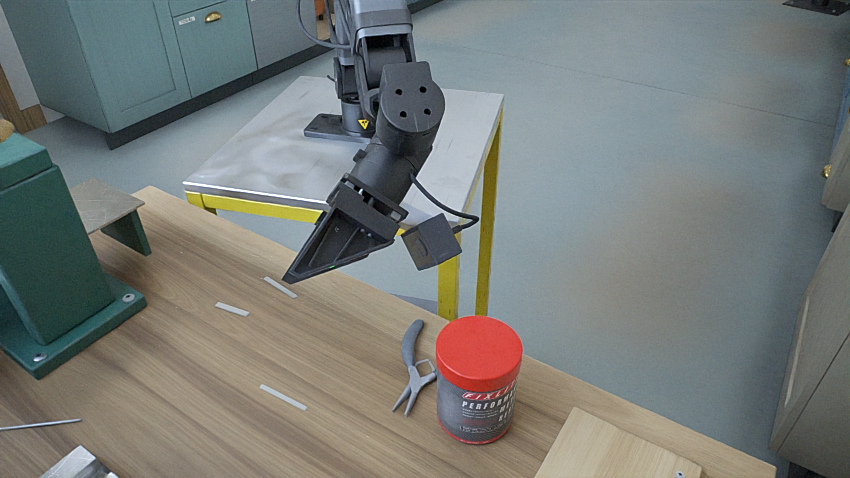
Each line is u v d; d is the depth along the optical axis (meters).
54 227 0.592
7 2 2.569
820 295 1.470
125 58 2.574
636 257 2.038
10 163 0.537
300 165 0.931
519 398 0.589
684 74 3.365
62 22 2.385
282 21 3.254
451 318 0.916
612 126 2.842
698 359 1.665
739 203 2.297
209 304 0.705
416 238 0.616
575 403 0.583
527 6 4.485
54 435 0.559
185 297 0.715
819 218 2.209
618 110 2.986
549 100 3.092
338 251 0.559
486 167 1.216
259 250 0.788
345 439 0.554
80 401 0.592
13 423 0.570
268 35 3.203
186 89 2.882
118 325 0.676
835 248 1.511
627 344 1.716
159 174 2.537
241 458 0.539
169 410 0.582
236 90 3.221
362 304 0.702
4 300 0.688
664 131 2.795
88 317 0.660
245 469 0.530
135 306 0.687
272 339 0.658
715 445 0.542
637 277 1.953
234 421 0.571
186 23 2.760
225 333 0.666
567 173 2.494
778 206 2.277
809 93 3.142
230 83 3.171
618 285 1.923
